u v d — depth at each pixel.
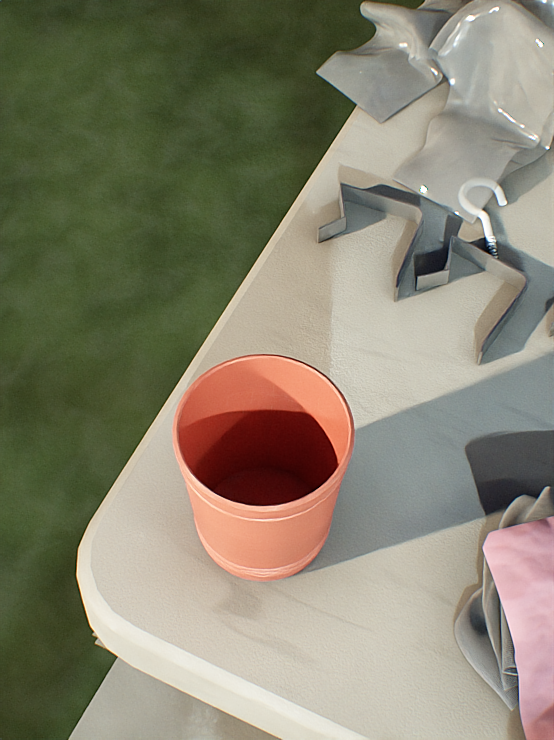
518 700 0.759
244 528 0.741
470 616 0.789
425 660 0.782
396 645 0.787
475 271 0.913
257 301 0.900
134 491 0.834
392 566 0.811
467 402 0.865
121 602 0.799
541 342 0.886
